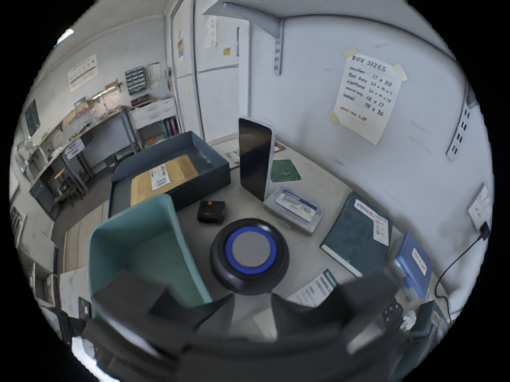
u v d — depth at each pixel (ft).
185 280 0.580
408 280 0.357
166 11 1.904
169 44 3.196
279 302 0.246
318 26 0.550
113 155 4.992
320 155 1.358
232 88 2.255
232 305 0.308
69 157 2.426
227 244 0.475
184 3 1.229
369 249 0.623
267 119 1.737
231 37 1.490
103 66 2.194
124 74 3.455
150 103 4.982
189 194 0.870
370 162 0.923
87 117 3.134
